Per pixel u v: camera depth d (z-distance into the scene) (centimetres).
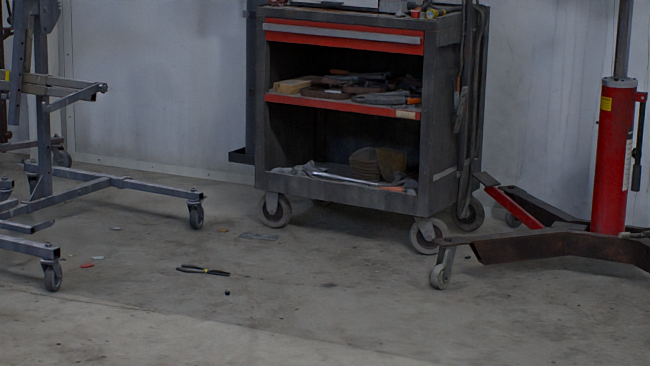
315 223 491.8
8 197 484.2
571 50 477.2
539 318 390.7
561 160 488.7
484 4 487.5
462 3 442.7
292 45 486.7
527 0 480.0
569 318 391.4
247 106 498.8
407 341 368.7
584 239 427.5
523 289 418.2
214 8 538.4
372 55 497.1
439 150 452.3
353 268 436.3
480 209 478.8
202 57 546.5
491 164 501.3
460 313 393.6
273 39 458.4
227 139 550.6
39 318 380.5
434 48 427.3
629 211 481.9
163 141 565.0
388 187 453.3
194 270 426.8
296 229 482.9
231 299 401.5
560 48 478.8
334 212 508.6
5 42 589.9
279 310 392.4
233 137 549.0
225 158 553.2
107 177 490.2
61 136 566.7
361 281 422.5
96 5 563.6
